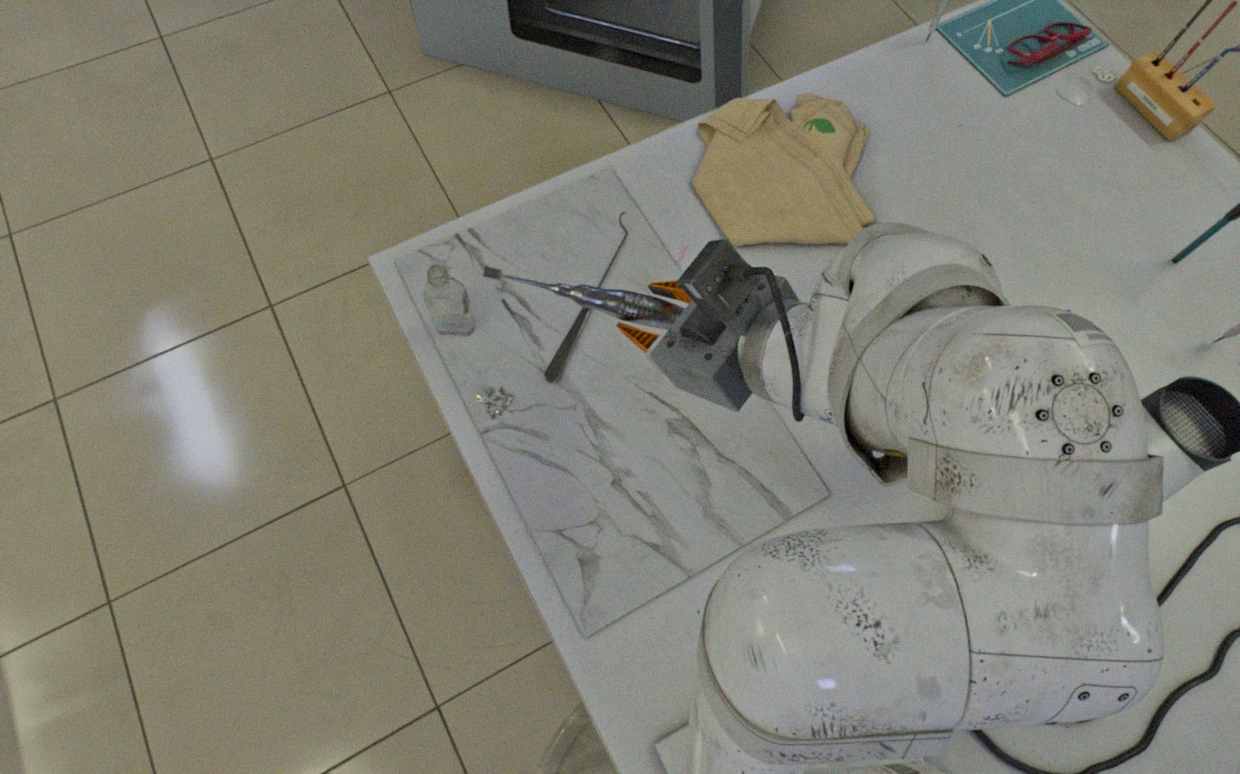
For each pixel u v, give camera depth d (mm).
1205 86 2084
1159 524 777
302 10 2080
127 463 1533
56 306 1674
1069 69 1042
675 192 928
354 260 1751
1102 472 276
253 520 1495
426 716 1361
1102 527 277
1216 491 794
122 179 1823
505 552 1488
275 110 1929
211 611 1421
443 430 1588
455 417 797
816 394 511
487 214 905
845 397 412
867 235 474
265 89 1957
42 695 1352
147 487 1514
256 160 1861
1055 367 283
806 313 538
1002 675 276
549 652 1415
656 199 923
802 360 521
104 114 1904
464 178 1859
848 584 283
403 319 842
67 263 1721
